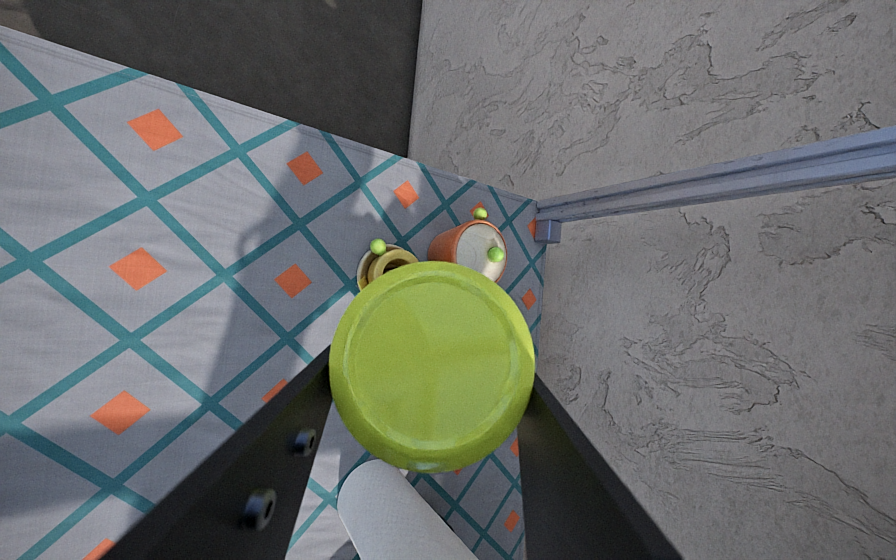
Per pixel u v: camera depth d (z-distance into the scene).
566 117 0.630
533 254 0.494
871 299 0.317
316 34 1.006
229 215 0.280
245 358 0.289
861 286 0.323
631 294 0.500
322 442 0.327
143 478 0.253
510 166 0.742
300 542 0.317
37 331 0.221
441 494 0.408
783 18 0.389
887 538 0.297
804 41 0.372
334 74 1.038
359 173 0.343
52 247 0.224
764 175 0.287
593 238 0.560
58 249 0.226
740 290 0.397
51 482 0.226
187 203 0.265
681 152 0.463
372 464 0.347
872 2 0.335
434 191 0.394
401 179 0.370
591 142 0.581
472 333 0.100
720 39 0.438
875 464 0.306
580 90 0.610
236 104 0.282
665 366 0.454
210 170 0.273
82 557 0.235
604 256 0.541
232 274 0.282
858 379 0.319
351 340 0.095
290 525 0.082
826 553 0.324
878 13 0.331
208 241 0.273
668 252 0.464
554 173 0.640
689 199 0.337
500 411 0.093
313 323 0.320
